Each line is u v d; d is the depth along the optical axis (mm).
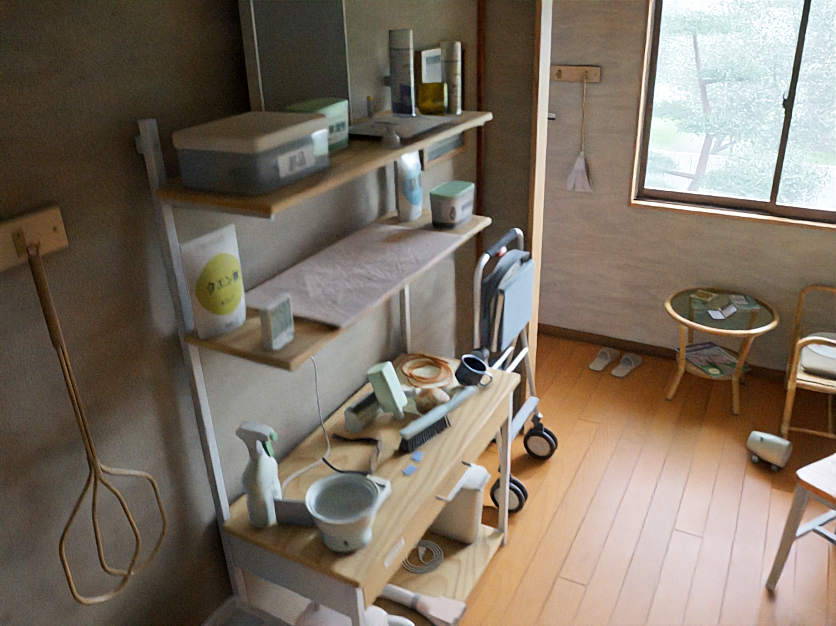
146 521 1446
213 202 1194
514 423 2637
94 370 1262
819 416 3106
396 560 1628
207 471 1557
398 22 1969
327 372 1976
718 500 2631
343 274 1635
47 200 1116
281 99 1462
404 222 1987
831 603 2164
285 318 1322
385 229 1924
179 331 1401
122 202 1250
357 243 1827
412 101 1843
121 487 1368
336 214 1872
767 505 2593
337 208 1871
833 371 2719
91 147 1171
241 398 1656
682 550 2406
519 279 2408
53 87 1088
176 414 1471
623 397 3309
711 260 3320
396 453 1828
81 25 1109
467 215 1969
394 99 1836
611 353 3619
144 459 1411
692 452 2906
